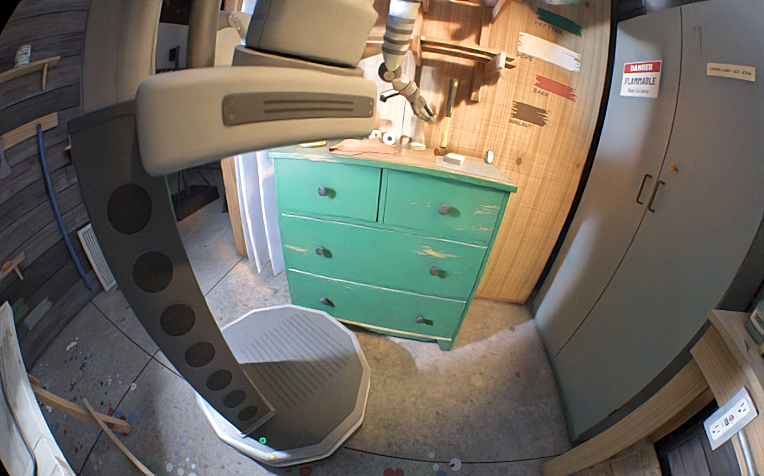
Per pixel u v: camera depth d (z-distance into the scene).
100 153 0.127
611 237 0.785
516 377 1.027
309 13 0.156
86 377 0.469
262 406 0.525
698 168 0.330
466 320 1.353
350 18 0.177
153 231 0.220
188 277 0.285
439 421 0.837
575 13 0.602
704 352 0.197
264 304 1.262
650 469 0.309
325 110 0.222
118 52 0.094
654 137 0.513
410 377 1.015
